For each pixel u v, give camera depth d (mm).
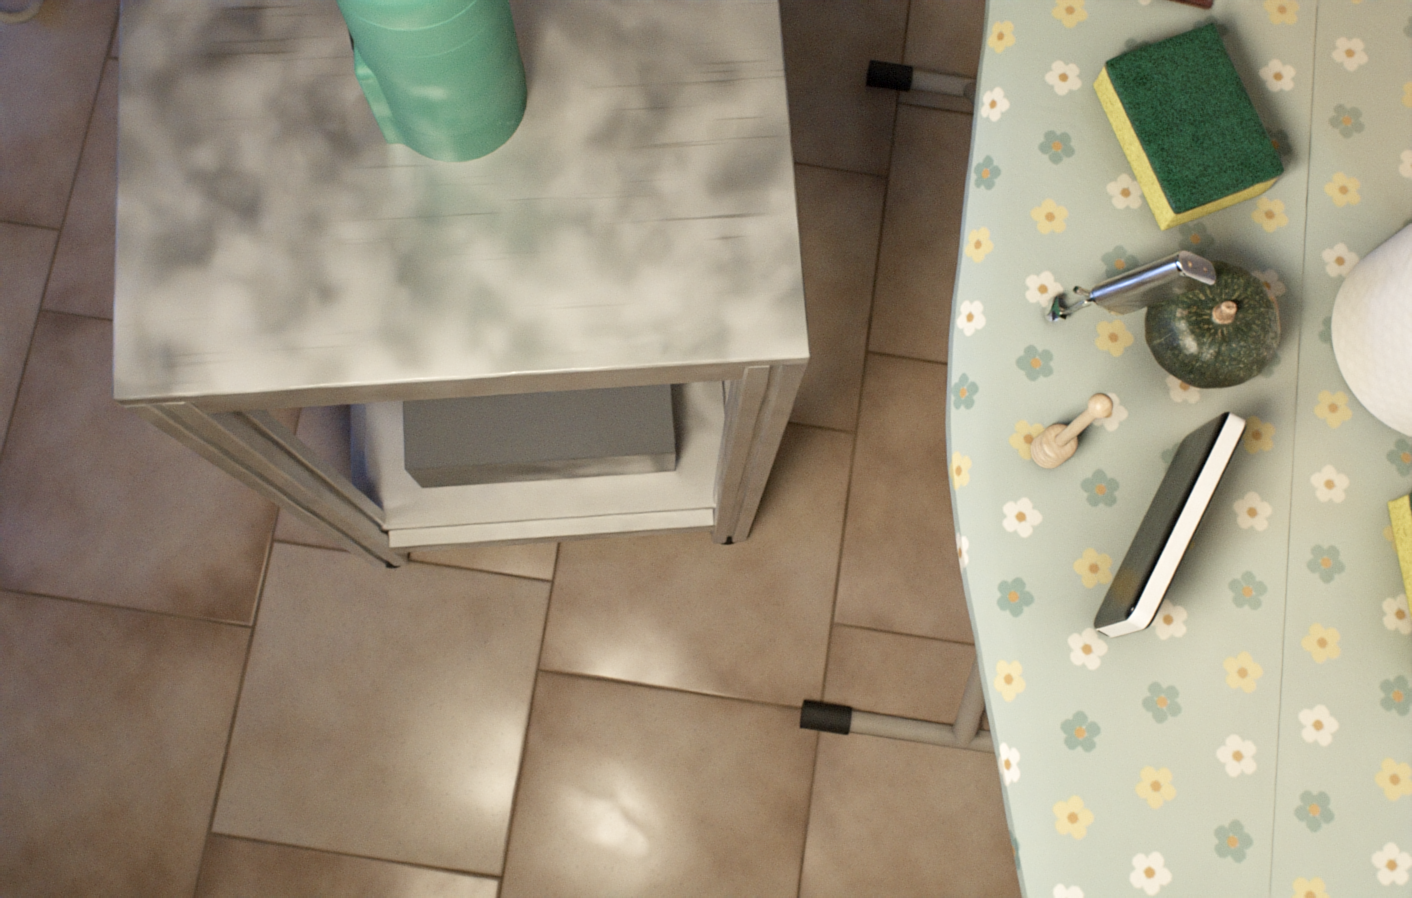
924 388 1732
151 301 884
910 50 1831
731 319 897
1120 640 784
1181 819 764
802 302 902
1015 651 782
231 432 979
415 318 888
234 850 1580
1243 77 863
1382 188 851
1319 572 797
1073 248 834
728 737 1630
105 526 1653
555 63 931
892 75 1788
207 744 1604
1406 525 787
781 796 1618
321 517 1330
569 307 894
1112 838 760
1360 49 870
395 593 1650
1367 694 783
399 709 1621
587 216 908
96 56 1781
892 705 1646
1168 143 817
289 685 1622
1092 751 770
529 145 917
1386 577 798
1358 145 856
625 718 1629
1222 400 817
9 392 1683
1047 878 757
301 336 883
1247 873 759
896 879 1603
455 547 1549
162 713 1609
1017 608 786
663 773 1618
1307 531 802
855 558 1682
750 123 927
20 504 1654
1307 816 767
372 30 755
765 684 1645
